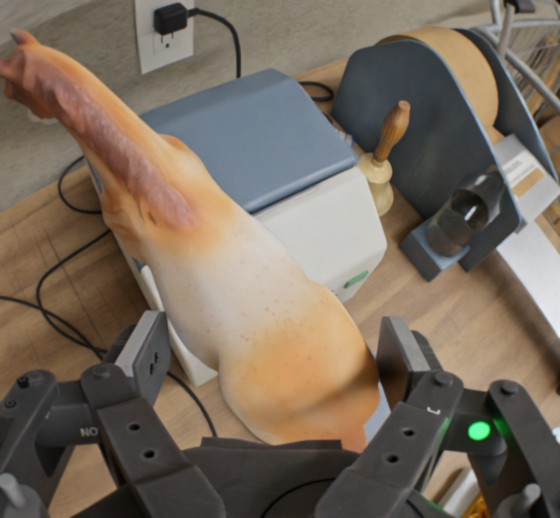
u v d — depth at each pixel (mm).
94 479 384
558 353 511
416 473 75
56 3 331
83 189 517
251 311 134
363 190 373
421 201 549
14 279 457
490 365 492
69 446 111
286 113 376
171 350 453
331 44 662
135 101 523
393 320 148
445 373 113
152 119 363
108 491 382
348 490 69
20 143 450
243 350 130
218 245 139
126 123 126
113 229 162
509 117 477
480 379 483
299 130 371
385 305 507
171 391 435
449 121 443
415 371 119
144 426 87
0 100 380
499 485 91
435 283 528
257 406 130
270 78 398
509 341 509
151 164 128
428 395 107
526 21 738
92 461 392
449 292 526
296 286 139
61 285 463
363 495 68
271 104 378
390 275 524
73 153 525
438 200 521
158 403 428
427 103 456
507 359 498
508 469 88
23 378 102
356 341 141
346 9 603
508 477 87
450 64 424
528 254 490
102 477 387
